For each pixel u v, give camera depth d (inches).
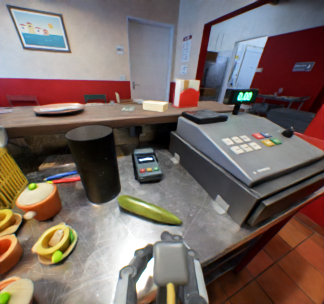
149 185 17.03
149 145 26.72
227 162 13.20
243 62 178.74
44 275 9.16
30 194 11.15
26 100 85.68
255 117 21.60
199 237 11.73
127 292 4.98
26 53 77.52
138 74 109.55
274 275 36.99
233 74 179.02
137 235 11.68
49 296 8.32
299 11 106.56
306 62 107.63
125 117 18.87
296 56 112.41
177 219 12.36
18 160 20.62
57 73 86.94
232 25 156.88
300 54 110.07
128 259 10.14
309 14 102.12
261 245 28.69
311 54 104.59
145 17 90.33
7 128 14.31
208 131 16.08
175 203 14.77
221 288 34.29
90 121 17.20
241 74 187.84
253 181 11.27
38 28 74.06
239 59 173.46
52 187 12.49
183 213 13.73
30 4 69.75
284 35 117.04
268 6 123.72
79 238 11.29
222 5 65.75
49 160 20.34
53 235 10.28
